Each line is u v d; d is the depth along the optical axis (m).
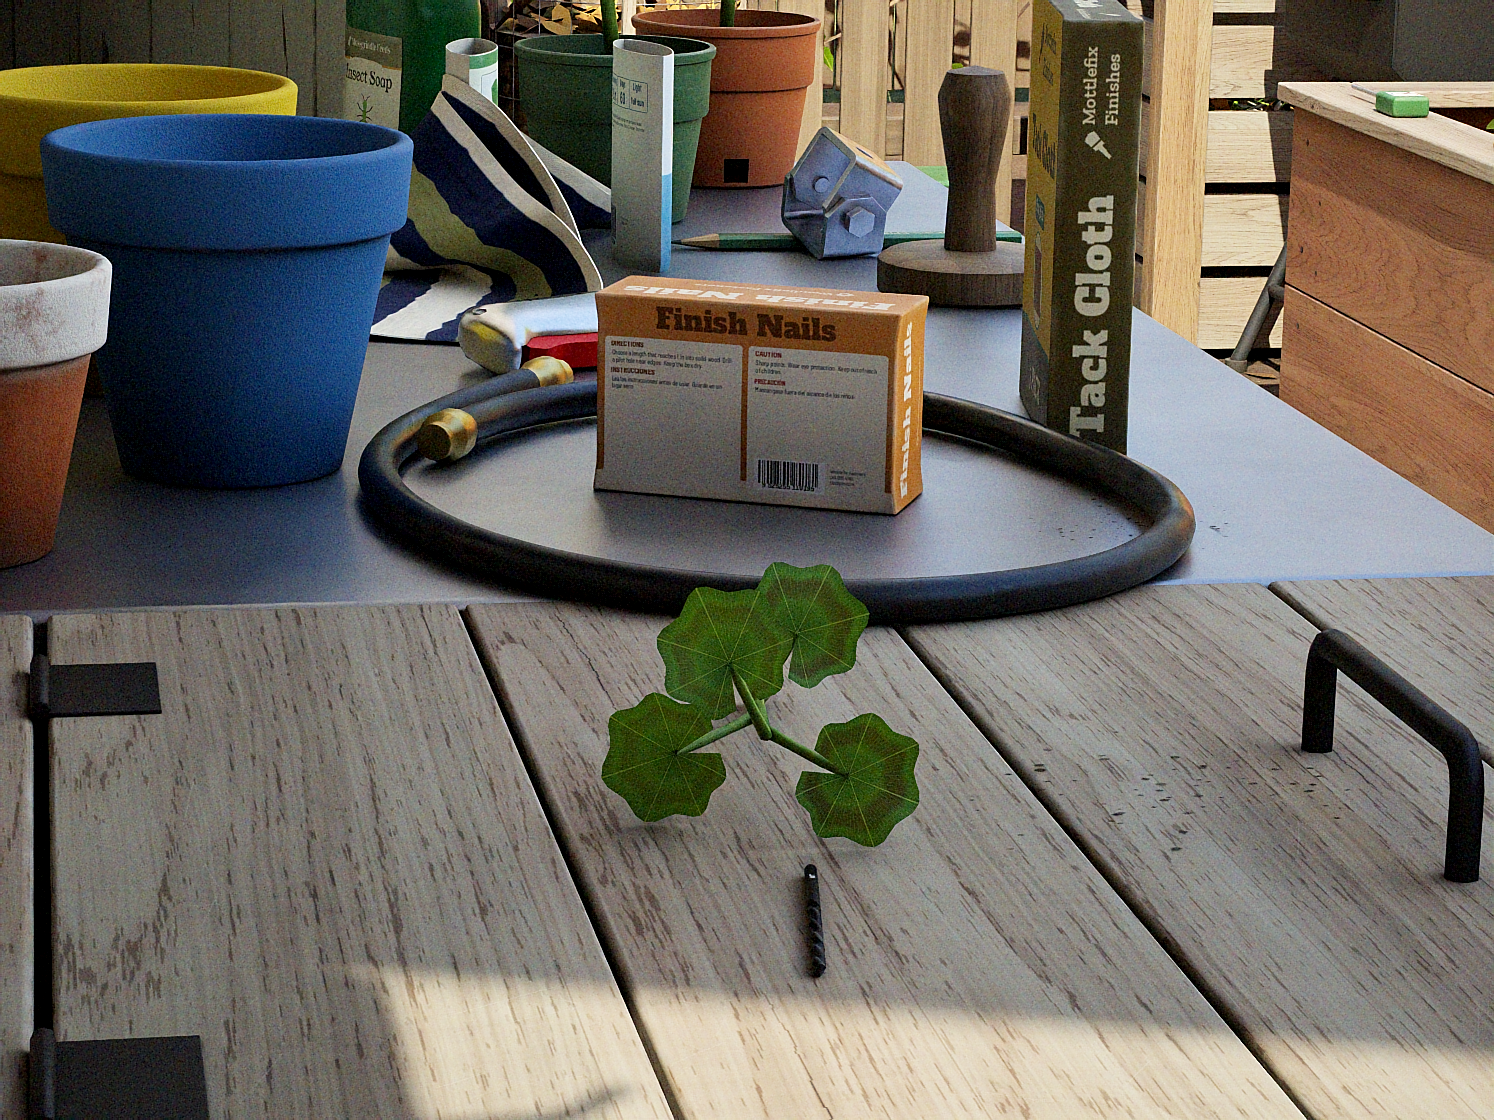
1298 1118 0.780
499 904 0.900
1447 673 1.116
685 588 1.157
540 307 1.541
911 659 1.120
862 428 1.295
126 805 0.969
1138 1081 0.799
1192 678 1.106
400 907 0.897
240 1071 0.794
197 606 1.165
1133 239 1.376
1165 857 0.944
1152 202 6.228
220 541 1.246
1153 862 0.940
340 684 1.082
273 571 1.208
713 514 1.297
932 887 0.919
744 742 1.034
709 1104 0.782
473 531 1.209
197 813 0.964
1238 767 1.020
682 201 1.914
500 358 1.516
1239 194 6.249
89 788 0.983
